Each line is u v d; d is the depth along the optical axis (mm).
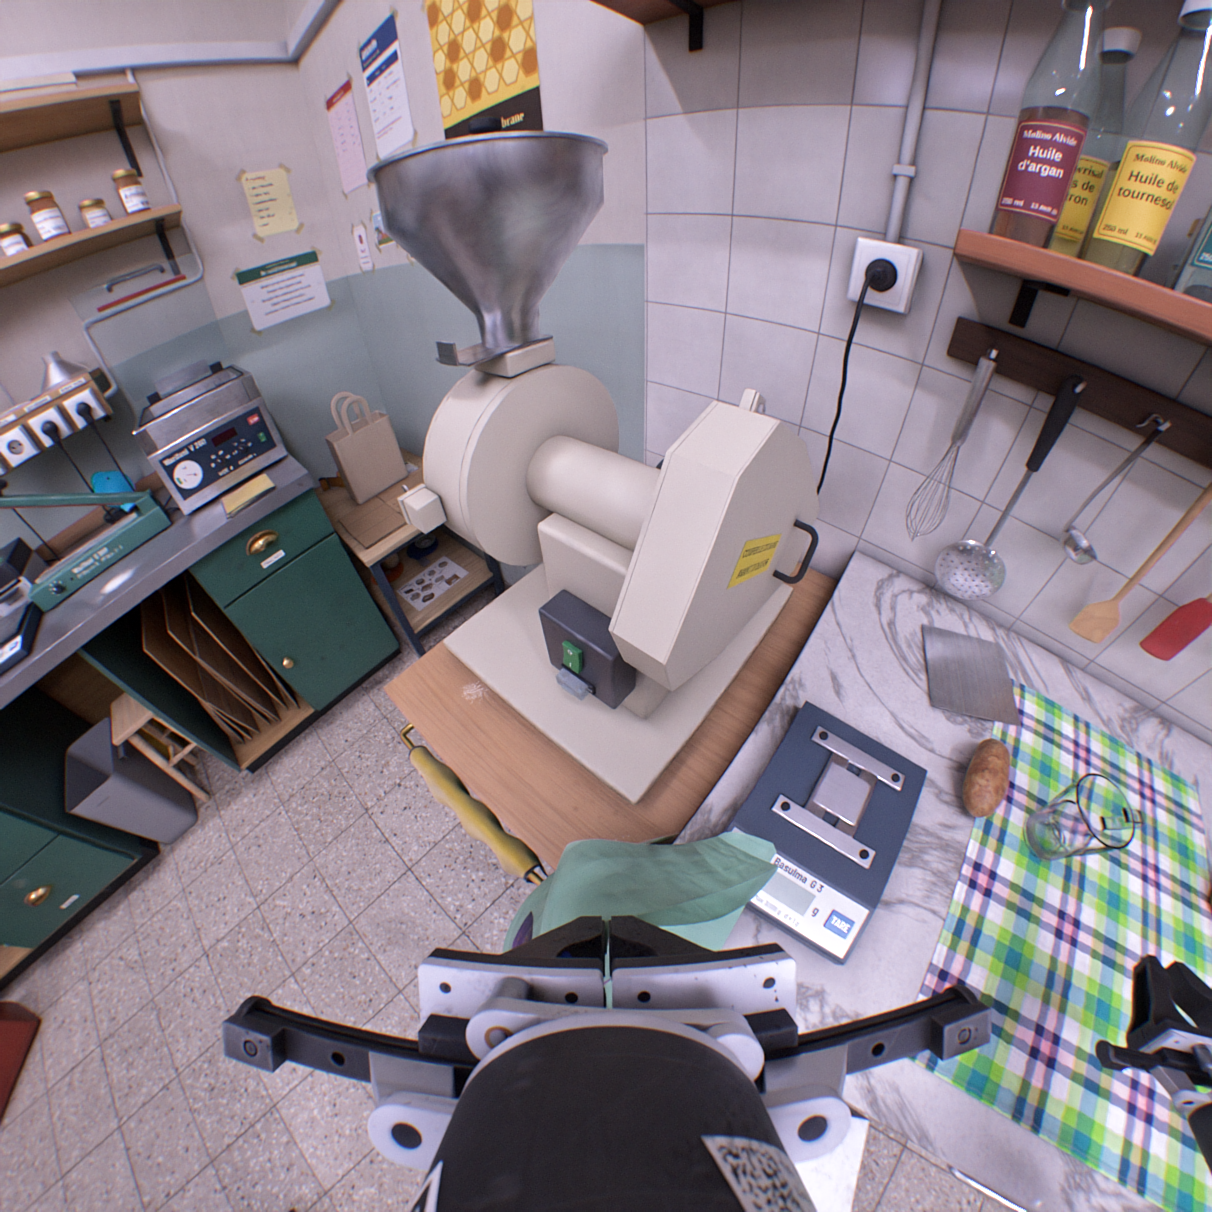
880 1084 199
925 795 377
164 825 961
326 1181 450
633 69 394
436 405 1335
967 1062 193
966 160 265
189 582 1035
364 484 1398
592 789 495
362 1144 525
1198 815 270
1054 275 185
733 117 376
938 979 248
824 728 414
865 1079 204
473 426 362
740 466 240
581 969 77
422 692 597
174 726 903
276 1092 573
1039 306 303
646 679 458
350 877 1024
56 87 306
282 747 1310
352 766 1287
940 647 507
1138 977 136
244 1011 56
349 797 1208
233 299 974
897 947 278
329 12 525
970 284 343
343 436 1341
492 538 428
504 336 346
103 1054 512
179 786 1093
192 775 1199
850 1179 292
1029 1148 133
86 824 743
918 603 573
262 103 698
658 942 109
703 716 528
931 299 384
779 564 463
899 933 286
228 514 833
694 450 255
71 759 811
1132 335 248
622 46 375
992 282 325
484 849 1115
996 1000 221
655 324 670
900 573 620
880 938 287
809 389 570
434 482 407
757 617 636
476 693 596
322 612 1199
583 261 677
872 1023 61
